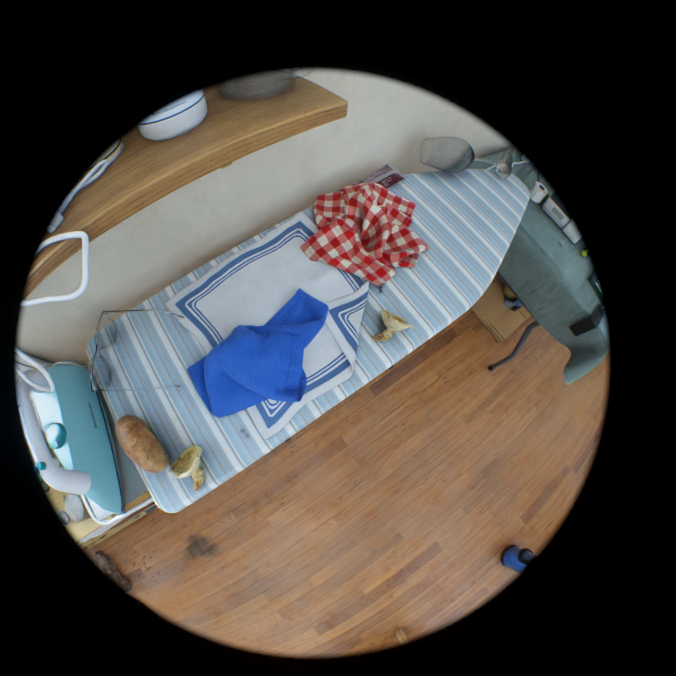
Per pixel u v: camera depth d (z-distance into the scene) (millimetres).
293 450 1238
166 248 453
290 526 1152
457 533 1141
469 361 1355
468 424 1273
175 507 380
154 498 383
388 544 1133
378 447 1244
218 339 446
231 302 464
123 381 428
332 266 483
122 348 443
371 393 1309
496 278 1462
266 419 414
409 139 557
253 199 477
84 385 410
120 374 431
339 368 435
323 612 1051
